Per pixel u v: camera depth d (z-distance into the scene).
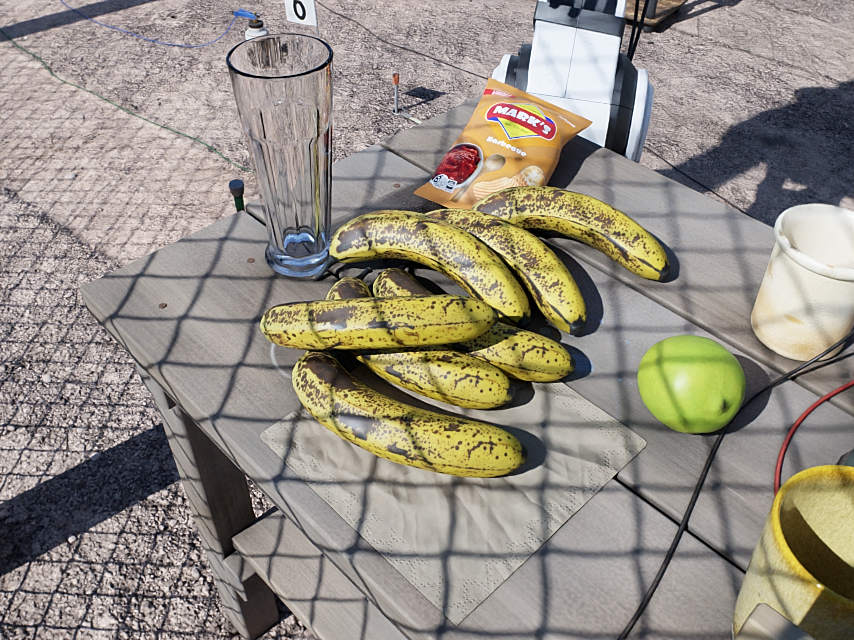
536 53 0.958
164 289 0.653
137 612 1.099
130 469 1.282
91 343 1.494
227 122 2.113
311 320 0.534
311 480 0.515
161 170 1.937
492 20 2.633
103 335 1.510
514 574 0.468
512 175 0.719
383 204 0.745
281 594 0.859
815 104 2.235
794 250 0.546
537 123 0.757
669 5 2.642
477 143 0.736
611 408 0.564
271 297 0.647
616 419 0.556
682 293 0.656
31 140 2.038
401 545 0.481
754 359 0.601
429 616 0.448
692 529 0.494
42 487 1.253
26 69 2.350
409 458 0.498
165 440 1.326
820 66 2.422
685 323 0.630
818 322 0.568
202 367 0.589
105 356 1.469
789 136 2.097
